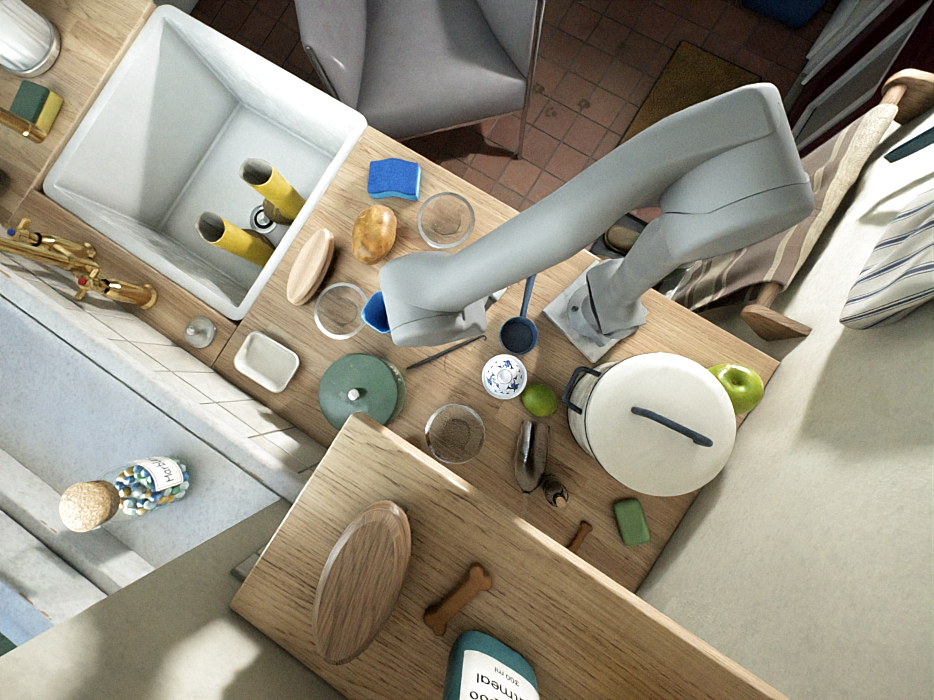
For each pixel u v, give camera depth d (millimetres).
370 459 303
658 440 471
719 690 272
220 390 646
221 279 907
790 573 418
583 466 645
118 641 243
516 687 247
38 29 749
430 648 290
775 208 167
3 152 778
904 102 671
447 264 255
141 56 785
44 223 760
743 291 773
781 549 444
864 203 676
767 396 616
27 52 747
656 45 1595
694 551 566
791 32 1553
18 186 770
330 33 989
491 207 687
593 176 182
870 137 641
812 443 488
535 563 288
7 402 520
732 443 475
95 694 214
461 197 665
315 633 255
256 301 712
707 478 473
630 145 178
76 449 508
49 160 771
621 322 508
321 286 704
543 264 215
